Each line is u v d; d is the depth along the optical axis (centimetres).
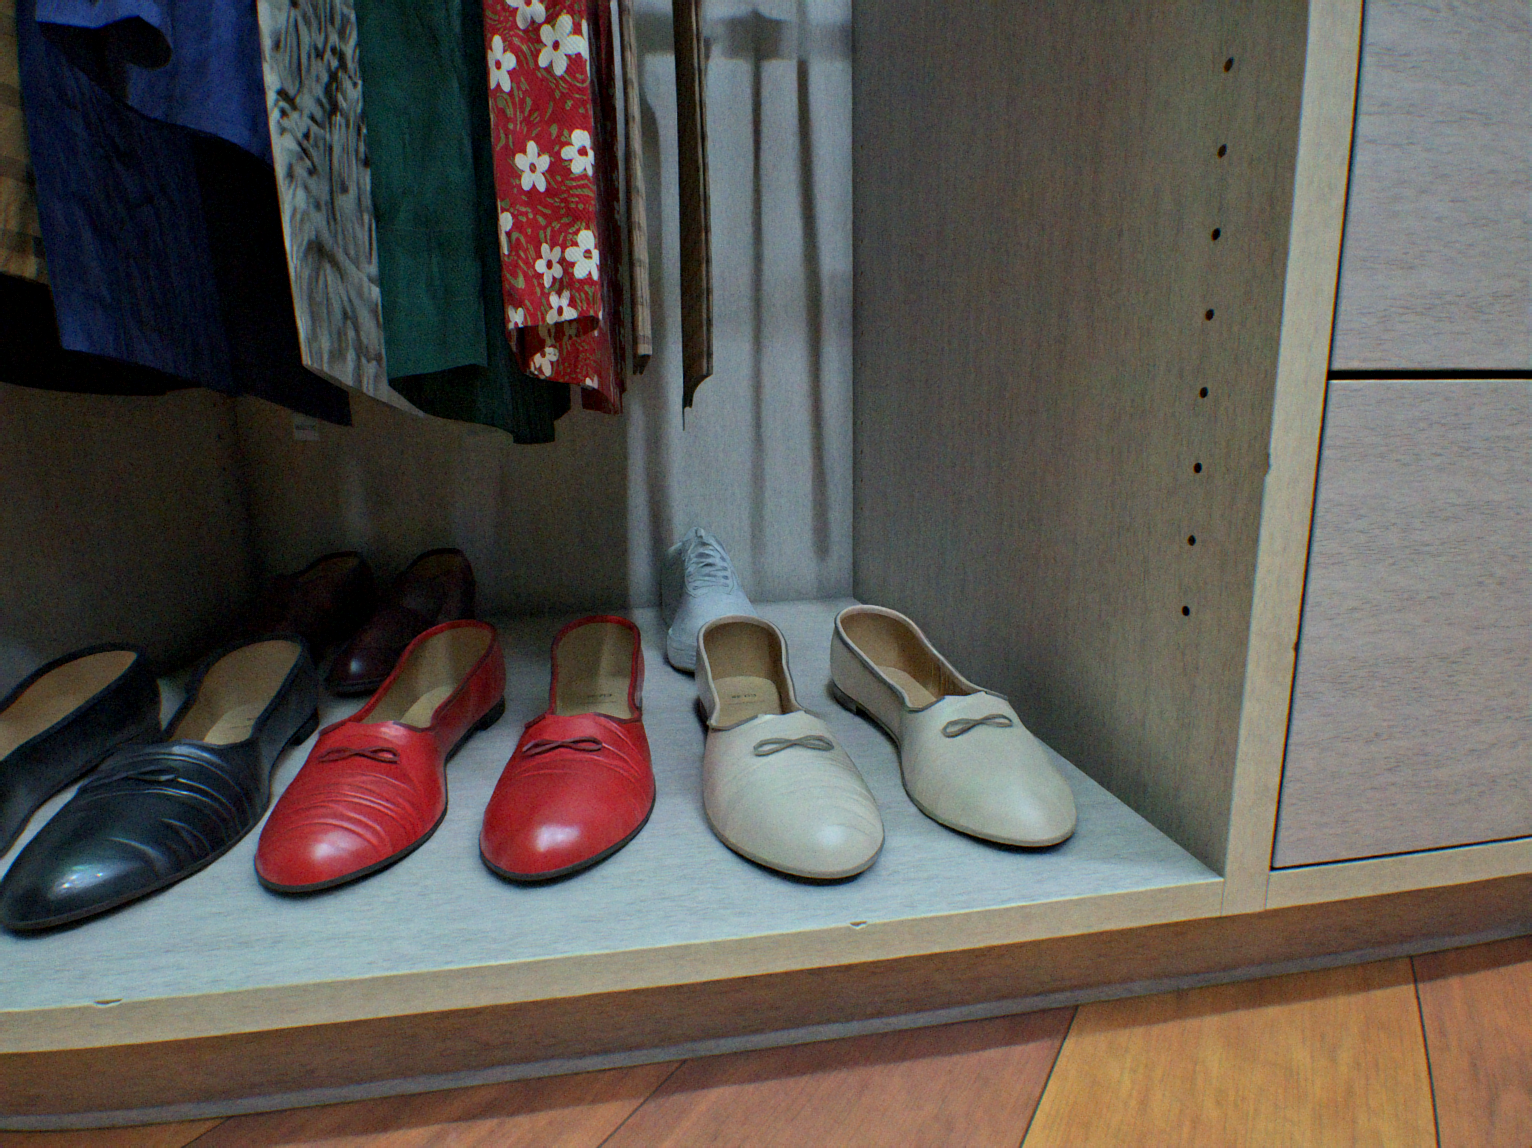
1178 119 31.4
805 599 87.6
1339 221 26.4
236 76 34.7
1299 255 26.4
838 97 78.4
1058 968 34.0
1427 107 26.1
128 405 59.7
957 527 56.9
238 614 74.3
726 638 53.7
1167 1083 30.3
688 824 36.5
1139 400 34.9
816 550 86.8
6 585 47.6
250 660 50.4
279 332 48.2
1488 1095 28.7
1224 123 28.9
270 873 30.7
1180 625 32.8
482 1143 28.4
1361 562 29.1
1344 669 29.8
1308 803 30.7
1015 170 45.3
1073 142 39.1
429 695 51.6
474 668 47.6
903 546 69.5
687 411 81.9
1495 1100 28.4
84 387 45.6
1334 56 25.3
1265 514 28.1
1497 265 27.6
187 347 44.1
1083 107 38.1
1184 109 31.0
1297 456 27.8
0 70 33.6
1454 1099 28.8
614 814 34.2
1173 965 35.0
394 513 79.5
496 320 38.3
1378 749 30.8
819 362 83.0
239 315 42.9
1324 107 25.6
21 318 41.2
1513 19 26.0
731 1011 32.0
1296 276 26.6
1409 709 30.6
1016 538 47.7
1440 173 26.7
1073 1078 30.7
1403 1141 27.2
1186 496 32.1
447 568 78.3
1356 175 26.2
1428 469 28.7
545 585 83.1
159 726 48.5
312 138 36.9
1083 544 40.2
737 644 54.1
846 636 50.7
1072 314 40.1
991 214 48.8
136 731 46.1
